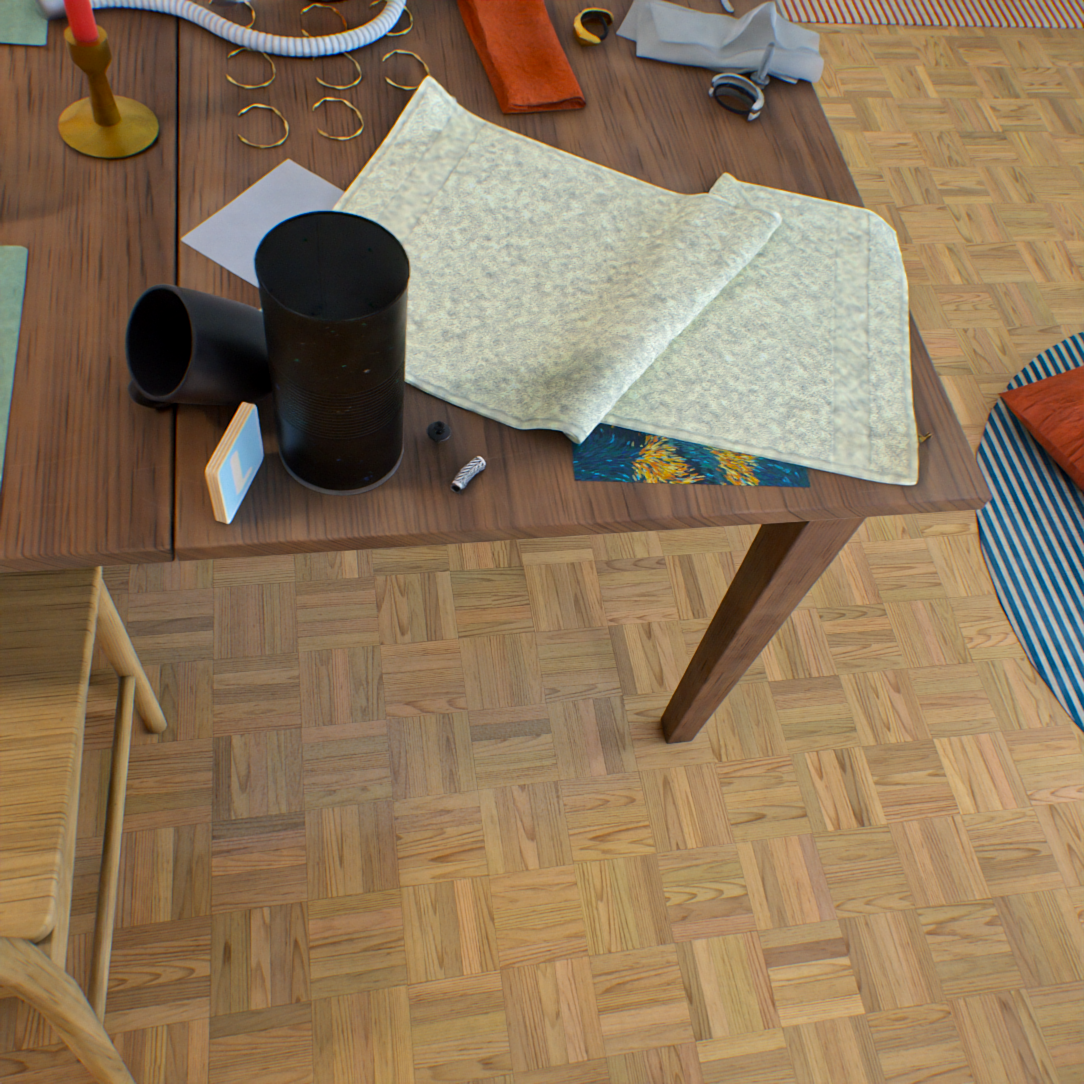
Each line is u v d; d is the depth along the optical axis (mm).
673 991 1408
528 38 1186
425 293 973
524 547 1736
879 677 1707
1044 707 1724
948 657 1746
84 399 862
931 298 2200
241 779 1470
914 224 2316
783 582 1156
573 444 912
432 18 1196
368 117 1093
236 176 1020
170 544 806
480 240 1020
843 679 1695
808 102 1220
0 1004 1291
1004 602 1816
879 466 945
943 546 1866
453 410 912
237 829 1434
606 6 1258
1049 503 1946
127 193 987
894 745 1647
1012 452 1999
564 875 1466
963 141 2497
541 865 1468
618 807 1528
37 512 802
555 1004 1378
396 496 857
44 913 926
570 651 1648
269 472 851
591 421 904
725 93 1204
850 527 1069
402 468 873
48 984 913
